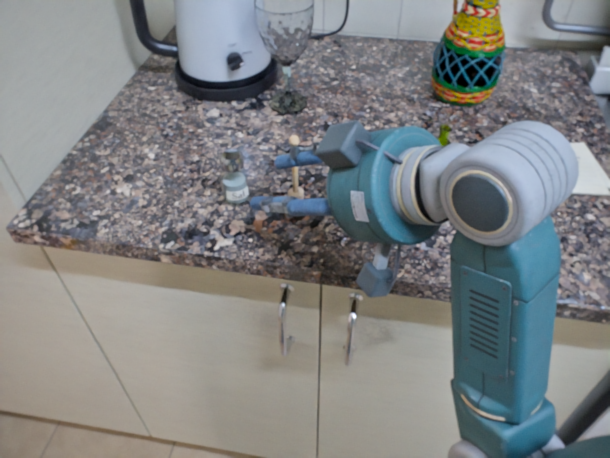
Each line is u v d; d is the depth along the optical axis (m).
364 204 0.398
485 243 0.344
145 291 0.743
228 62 0.779
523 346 0.374
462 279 0.386
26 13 0.627
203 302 0.737
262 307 0.719
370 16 0.980
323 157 0.414
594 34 0.897
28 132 0.656
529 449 0.437
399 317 0.678
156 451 1.318
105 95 0.822
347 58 0.934
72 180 0.692
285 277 0.602
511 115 0.800
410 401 0.843
